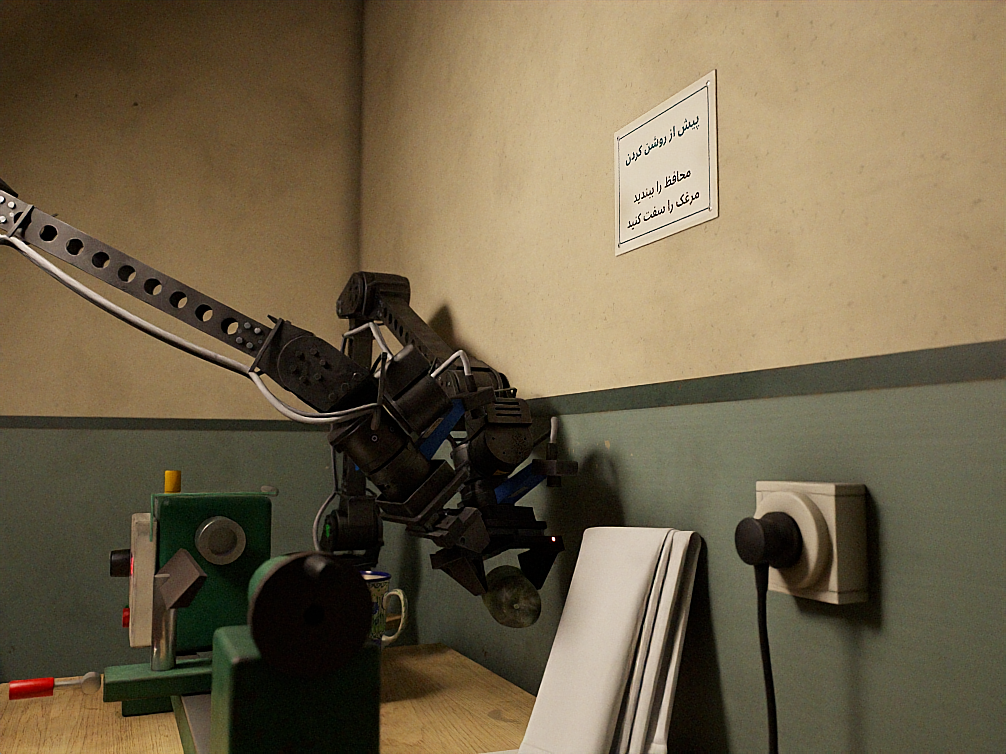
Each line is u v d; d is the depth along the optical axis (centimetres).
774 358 73.0
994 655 54.1
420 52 163.6
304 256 195.3
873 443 63.2
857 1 66.1
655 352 89.1
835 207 67.4
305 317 194.4
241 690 49.9
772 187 74.0
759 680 73.3
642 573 80.6
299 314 193.9
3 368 169.6
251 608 50.0
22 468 169.6
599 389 99.1
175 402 182.0
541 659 109.8
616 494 95.0
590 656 80.5
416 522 82.6
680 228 85.6
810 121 70.2
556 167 110.8
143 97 183.9
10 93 173.7
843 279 66.4
